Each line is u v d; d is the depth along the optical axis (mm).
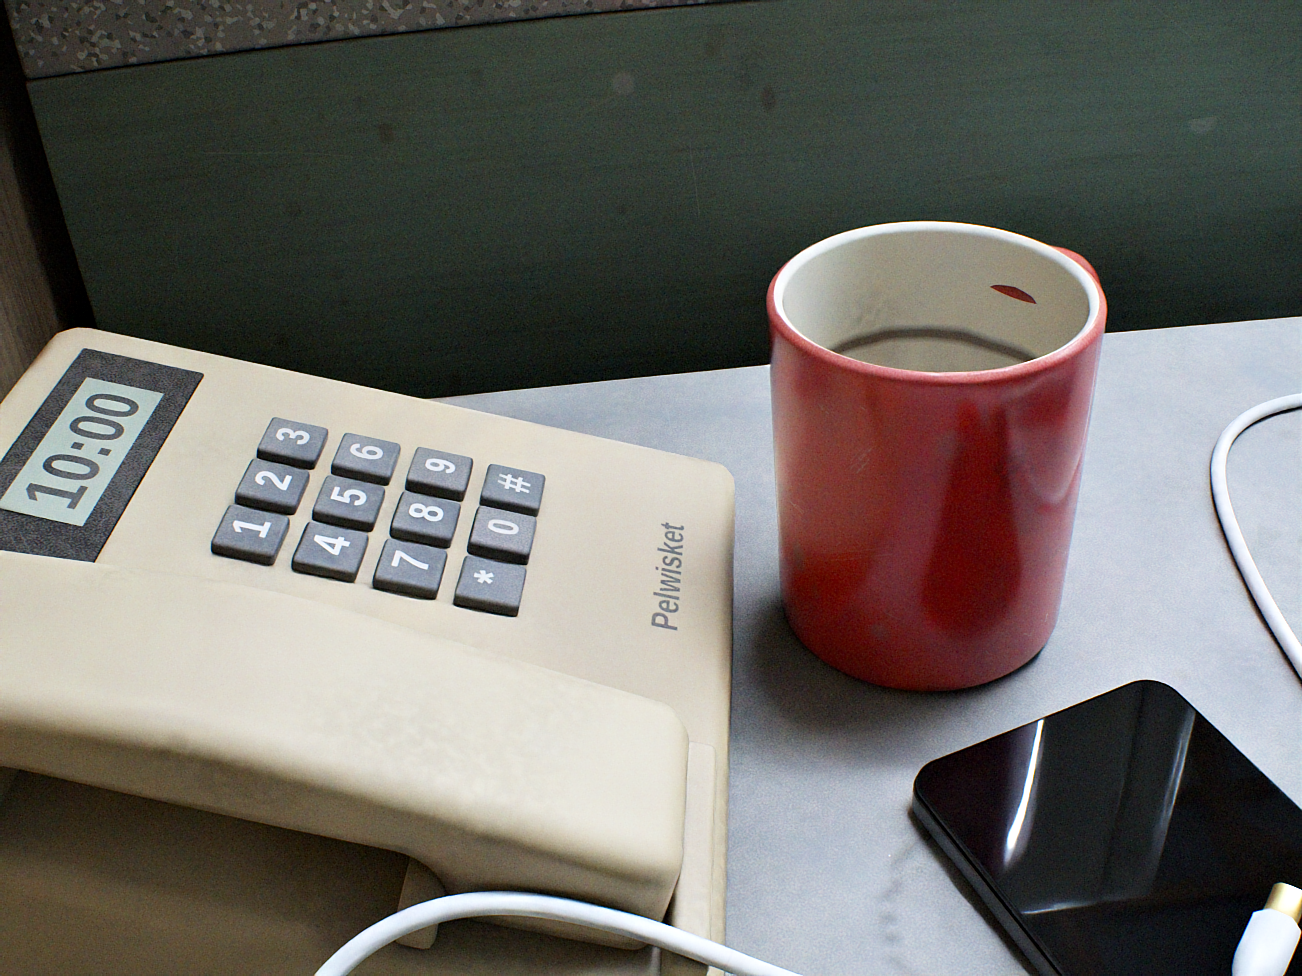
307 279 532
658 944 261
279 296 535
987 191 532
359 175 510
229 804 254
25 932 267
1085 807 316
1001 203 536
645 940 261
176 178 505
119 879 263
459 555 360
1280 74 512
